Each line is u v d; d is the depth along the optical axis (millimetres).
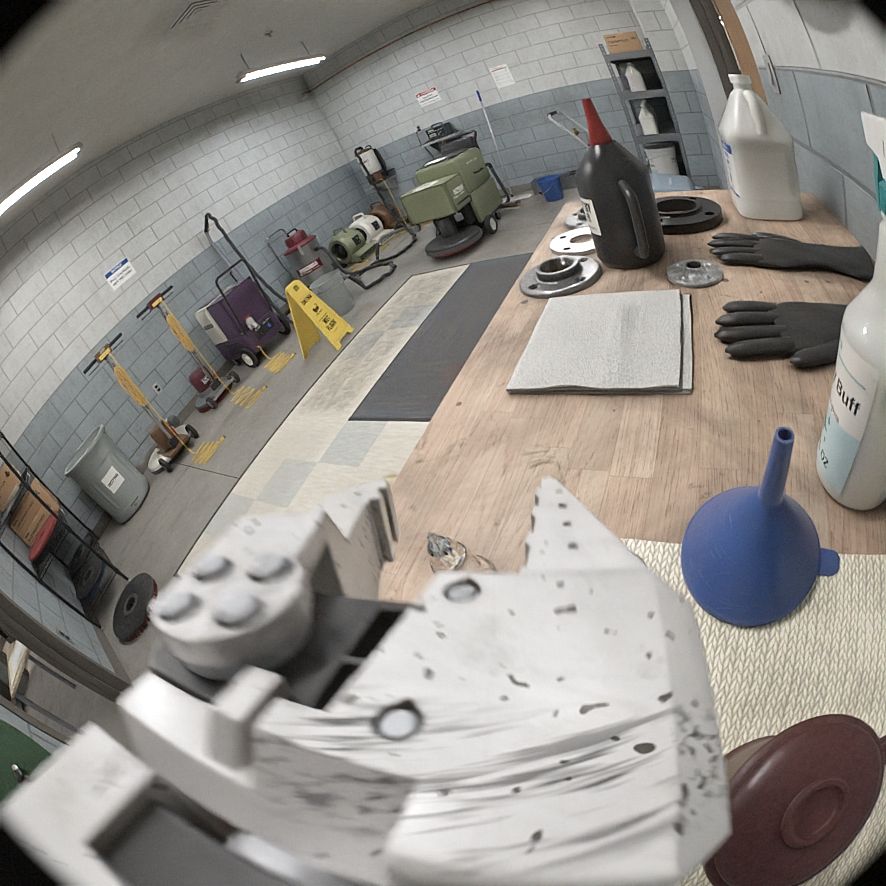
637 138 2832
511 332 592
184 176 3264
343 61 3905
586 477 372
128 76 1412
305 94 4323
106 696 1341
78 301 2587
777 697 174
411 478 460
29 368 2232
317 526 65
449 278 3331
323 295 3551
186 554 2121
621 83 3163
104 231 2663
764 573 208
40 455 2379
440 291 3197
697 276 511
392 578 376
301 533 62
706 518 264
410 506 432
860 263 372
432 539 280
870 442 184
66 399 2601
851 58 152
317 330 3430
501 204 4036
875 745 61
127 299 3037
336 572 70
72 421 2667
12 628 957
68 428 2633
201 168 3410
